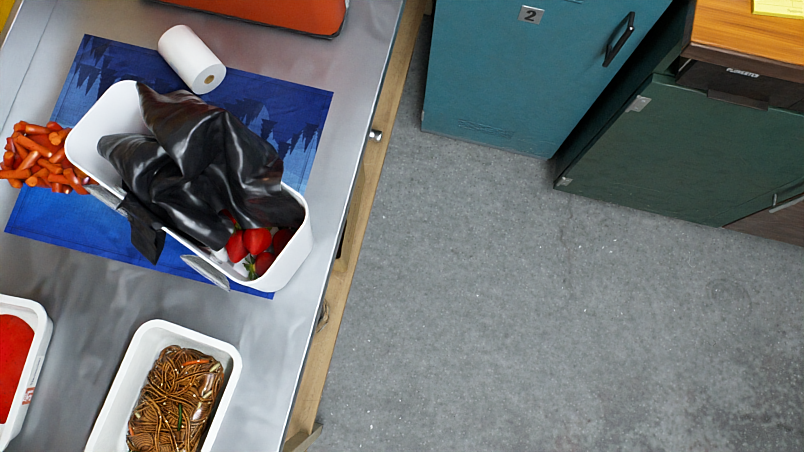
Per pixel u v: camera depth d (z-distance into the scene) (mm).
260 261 773
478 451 1597
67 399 777
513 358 1652
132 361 742
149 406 750
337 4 836
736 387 1639
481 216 1743
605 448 1601
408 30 1600
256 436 768
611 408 1624
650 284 1702
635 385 1638
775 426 1617
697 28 883
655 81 1034
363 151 870
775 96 973
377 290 1692
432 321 1673
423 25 1882
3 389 775
